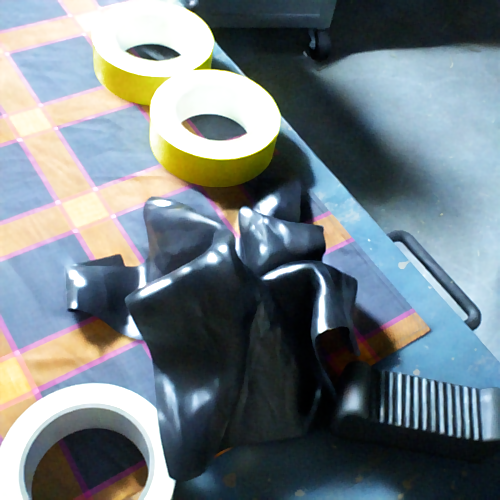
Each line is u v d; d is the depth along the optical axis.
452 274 1.333
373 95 1.626
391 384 0.475
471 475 0.489
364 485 0.473
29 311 0.514
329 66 1.668
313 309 0.476
